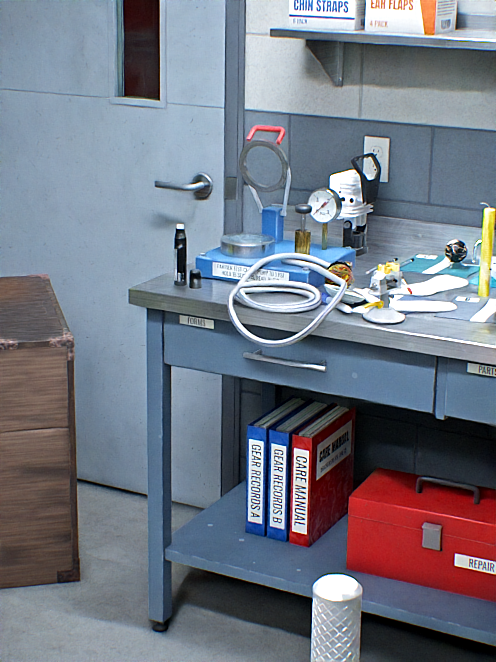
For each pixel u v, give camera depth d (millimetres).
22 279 4026
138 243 3967
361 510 3189
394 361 2904
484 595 3109
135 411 4127
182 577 3693
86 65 3898
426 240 3530
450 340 2776
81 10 3860
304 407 3489
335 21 3305
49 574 3635
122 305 4050
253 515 3412
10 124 4079
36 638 3372
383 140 3526
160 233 3922
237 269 3171
